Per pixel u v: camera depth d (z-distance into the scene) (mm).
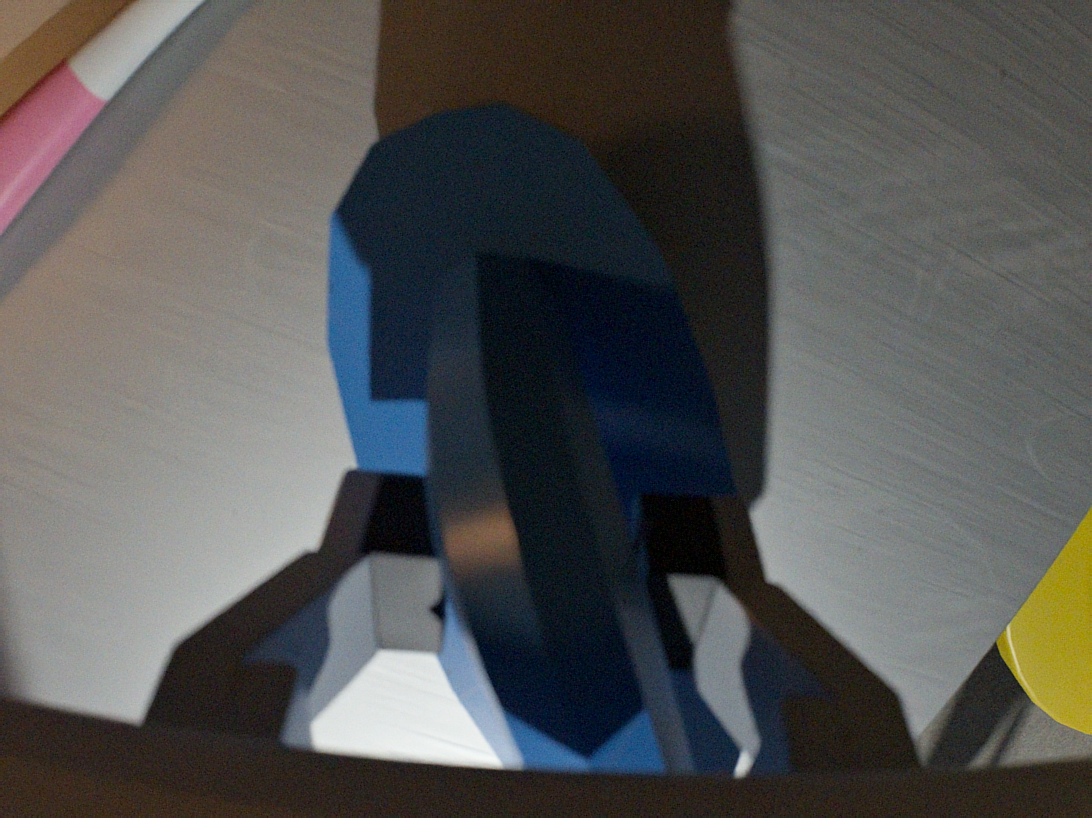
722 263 142
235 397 150
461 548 80
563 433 81
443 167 104
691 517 99
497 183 105
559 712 81
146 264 139
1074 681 379
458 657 135
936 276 144
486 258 107
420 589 93
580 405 88
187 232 137
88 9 121
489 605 79
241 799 55
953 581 172
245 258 139
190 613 169
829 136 134
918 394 153
